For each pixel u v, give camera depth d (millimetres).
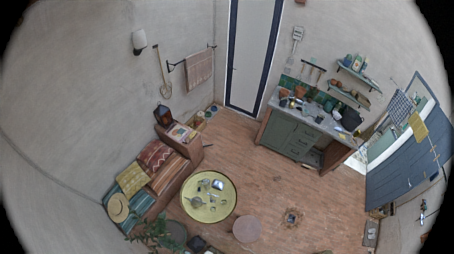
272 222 1441
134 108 1264
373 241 821
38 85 305
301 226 1362
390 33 435
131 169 1325
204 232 1362
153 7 839
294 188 1737
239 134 2368
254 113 2517
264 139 2037
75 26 383
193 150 1609
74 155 750
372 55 783
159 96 1521
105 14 532
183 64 1620
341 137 1242
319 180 1791
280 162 2025
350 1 564
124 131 1249
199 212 1195
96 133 936
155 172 1355
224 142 2250
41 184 342
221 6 1416
